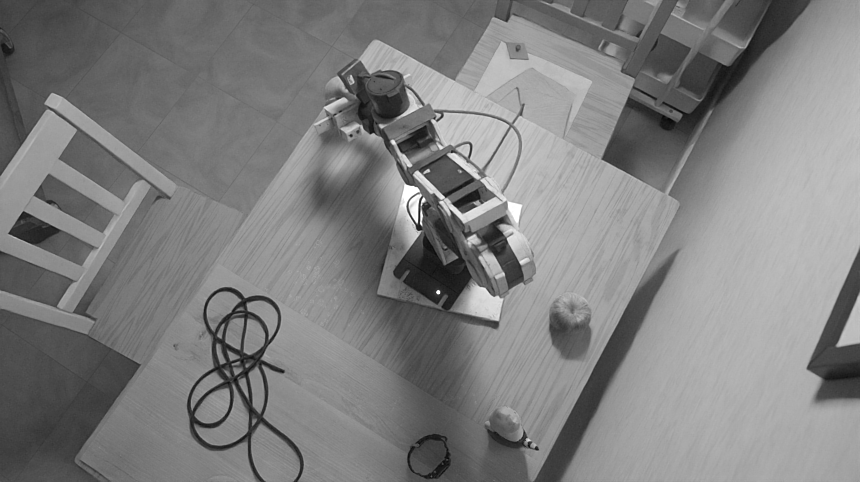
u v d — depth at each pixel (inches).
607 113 63.30
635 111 83.26
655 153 81.68
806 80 44.04
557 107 62.19
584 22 61.89
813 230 28.46
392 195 49.45
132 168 55.49
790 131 40.81
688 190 64.33
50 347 75.46
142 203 80.18
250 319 46.81
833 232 26.37
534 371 45.86
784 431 21.41
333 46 85.99
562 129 61.94
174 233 60.20
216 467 44.10
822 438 19.13
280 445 44.47
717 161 58.30
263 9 87.56
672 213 48.97
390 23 86.89
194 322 46.77
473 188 33.21
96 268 56.28
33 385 74.30
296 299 47.32
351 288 47.52
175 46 86.09
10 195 45.77
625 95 63.82
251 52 85.80
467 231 32.01
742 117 58.53
